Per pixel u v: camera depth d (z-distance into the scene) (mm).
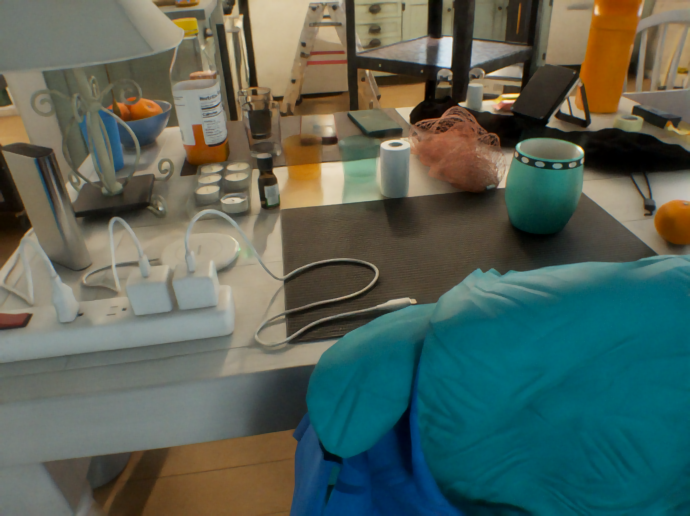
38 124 1828
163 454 1265
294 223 688
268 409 480
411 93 4161
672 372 311
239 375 452
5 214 2521
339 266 592
